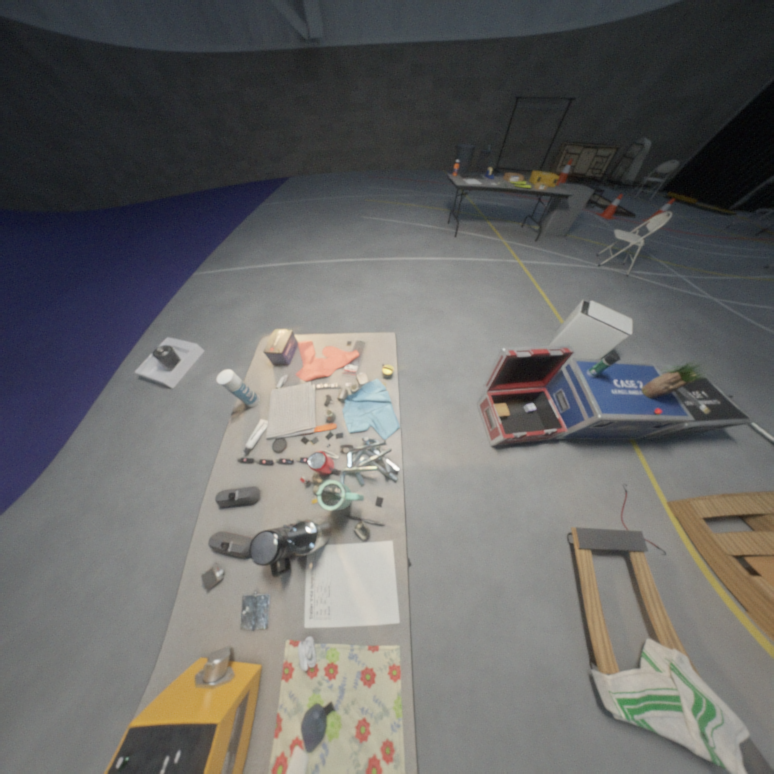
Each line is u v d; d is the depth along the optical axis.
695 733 0.716
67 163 5.320
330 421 0.842
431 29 3.834
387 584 0.573
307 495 0.703
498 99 4.573
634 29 3.910
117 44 3.981
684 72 4.318
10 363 2.107
